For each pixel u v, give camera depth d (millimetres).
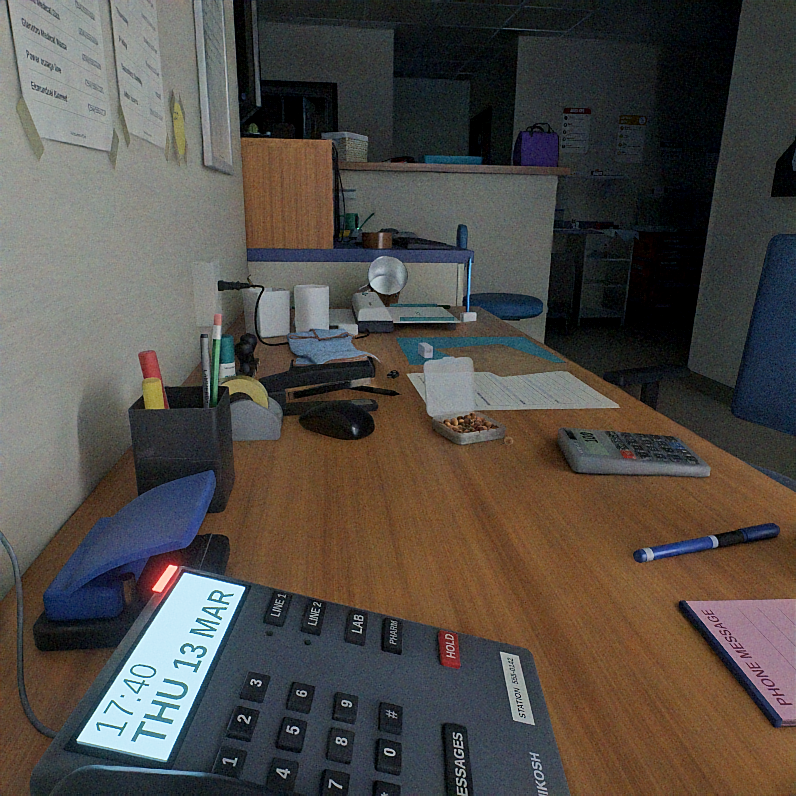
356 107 5728
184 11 1074
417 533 534
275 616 326
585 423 828
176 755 239
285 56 5540
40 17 512
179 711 257
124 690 260
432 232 3390
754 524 559
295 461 685
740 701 353
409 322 1463
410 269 1949
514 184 3370
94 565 378
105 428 652
